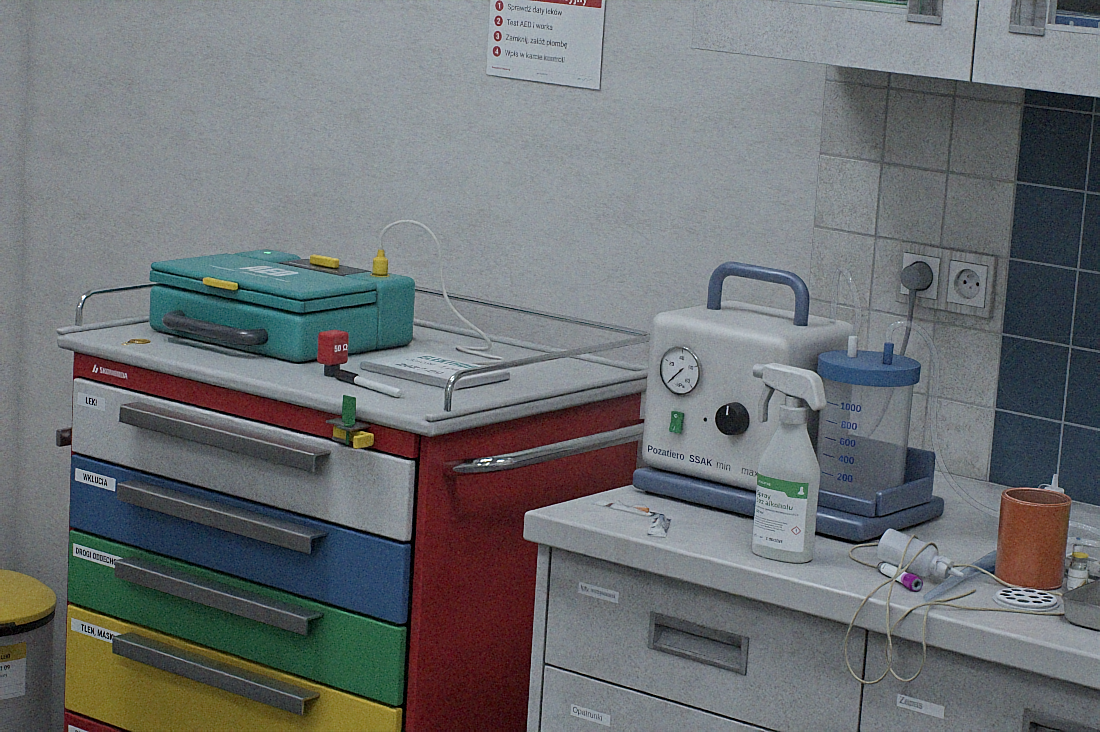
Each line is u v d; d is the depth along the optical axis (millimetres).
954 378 3616
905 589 3065
